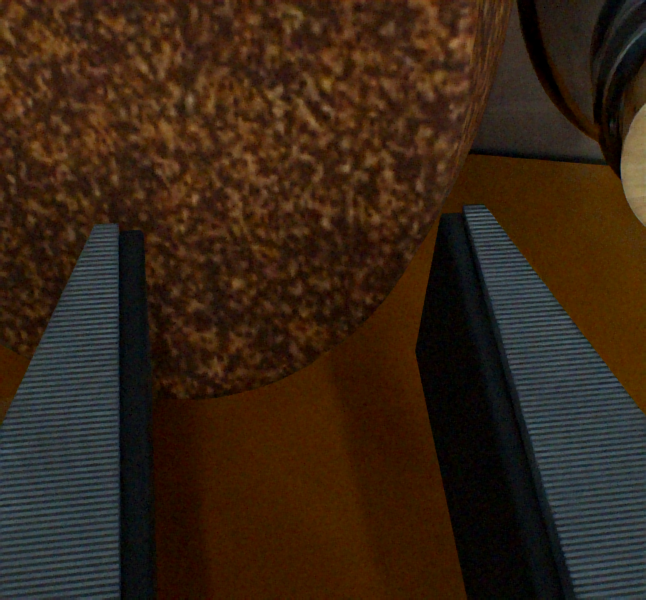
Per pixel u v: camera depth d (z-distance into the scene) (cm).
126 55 9.0
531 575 6.3
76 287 7.2
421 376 8.8
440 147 8.8
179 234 9.9
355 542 14.6
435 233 19.7
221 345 10.5
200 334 10.5
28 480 6.2
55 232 10.2
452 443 8.0
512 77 20.7
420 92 8.6
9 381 17.3
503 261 7.7
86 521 6.1
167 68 9.0
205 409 16.6
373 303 9.8
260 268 9.9
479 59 8.7
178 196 9.7
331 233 9.5
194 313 10.4
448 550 14.4
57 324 7.0
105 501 6.2
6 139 9.8
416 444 15.9
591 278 18.5
